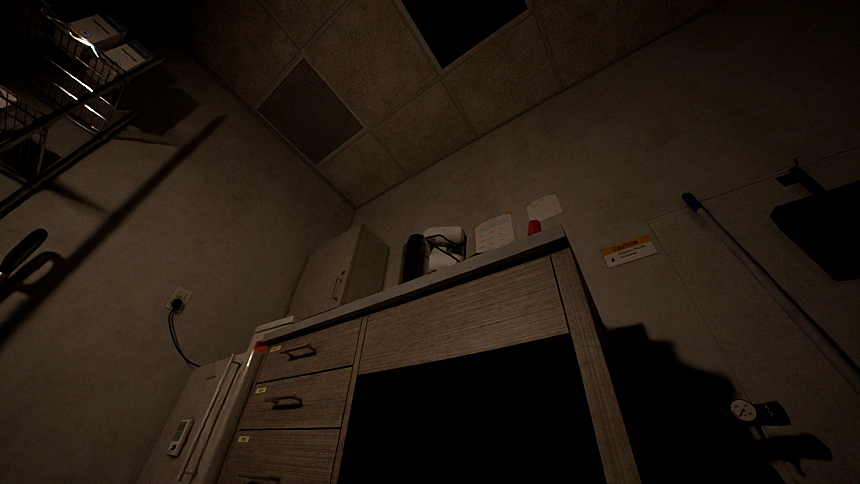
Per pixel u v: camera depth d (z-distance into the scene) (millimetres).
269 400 732
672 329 793
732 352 686
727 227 838
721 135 1002
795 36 1023
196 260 1405
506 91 1783
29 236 852
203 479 717
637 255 962
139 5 1517
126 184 1249
